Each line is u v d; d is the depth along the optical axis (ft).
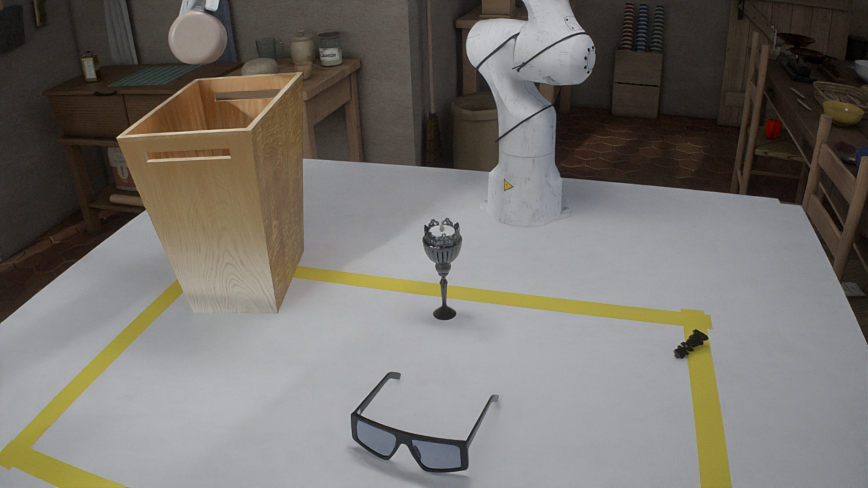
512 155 3.966
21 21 8.876
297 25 9.180
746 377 2.754
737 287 3.407
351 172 5.007
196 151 3.506
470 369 2.917
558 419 2.609
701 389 2.708
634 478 2.302
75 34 10.412
